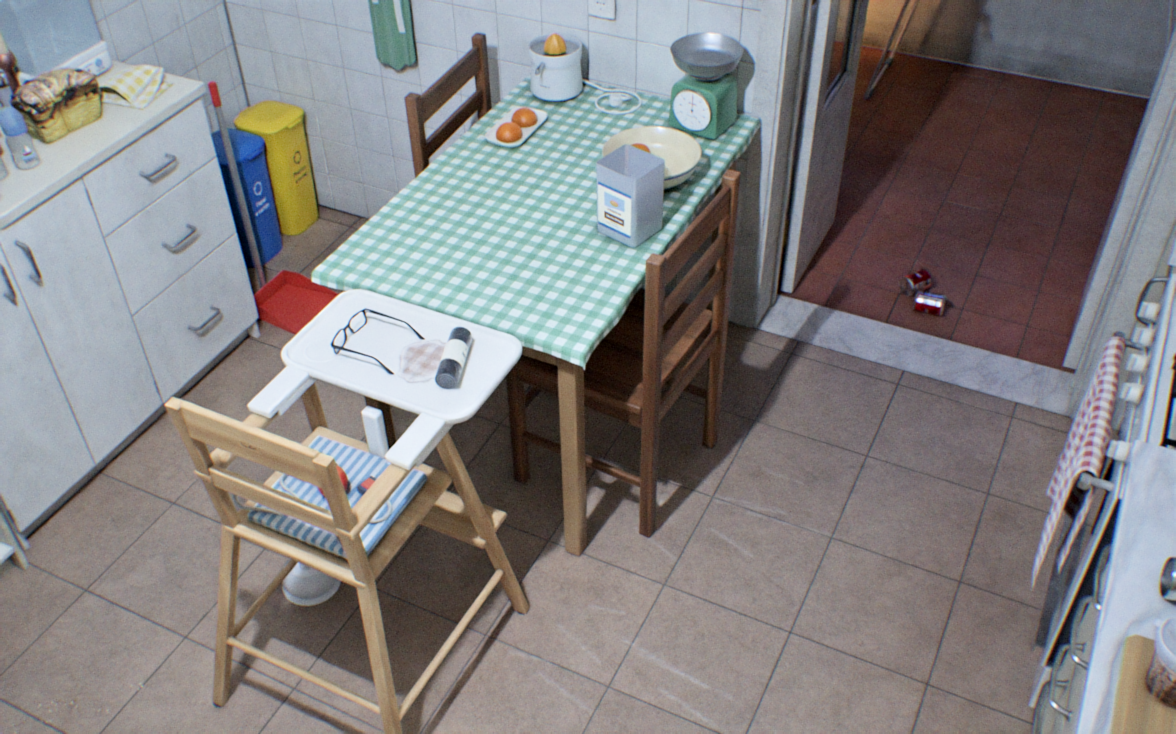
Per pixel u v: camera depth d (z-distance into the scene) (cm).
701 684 268.4
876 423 331.4
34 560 302.9
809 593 287.0
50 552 304.8
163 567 299.7
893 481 314.3
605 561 296.8
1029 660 270.5
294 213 406.6
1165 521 185.6
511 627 282.1
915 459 320.2
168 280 321.9
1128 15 452.3
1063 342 355.5
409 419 338.8
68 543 306.9
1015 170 429.7
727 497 311.8
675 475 318.5
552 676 271.3
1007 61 485.2
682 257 255.6
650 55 322.1
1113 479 220.9
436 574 295.2
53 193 275.6
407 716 264.5
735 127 313.0
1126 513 187.2
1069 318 364.1
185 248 324.4
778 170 332.0
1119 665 165.8
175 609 289.4
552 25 331.1
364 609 227.3
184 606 290.1
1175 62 279.6
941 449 322.8
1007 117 459.1
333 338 244.4
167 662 277.6
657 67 323.5
